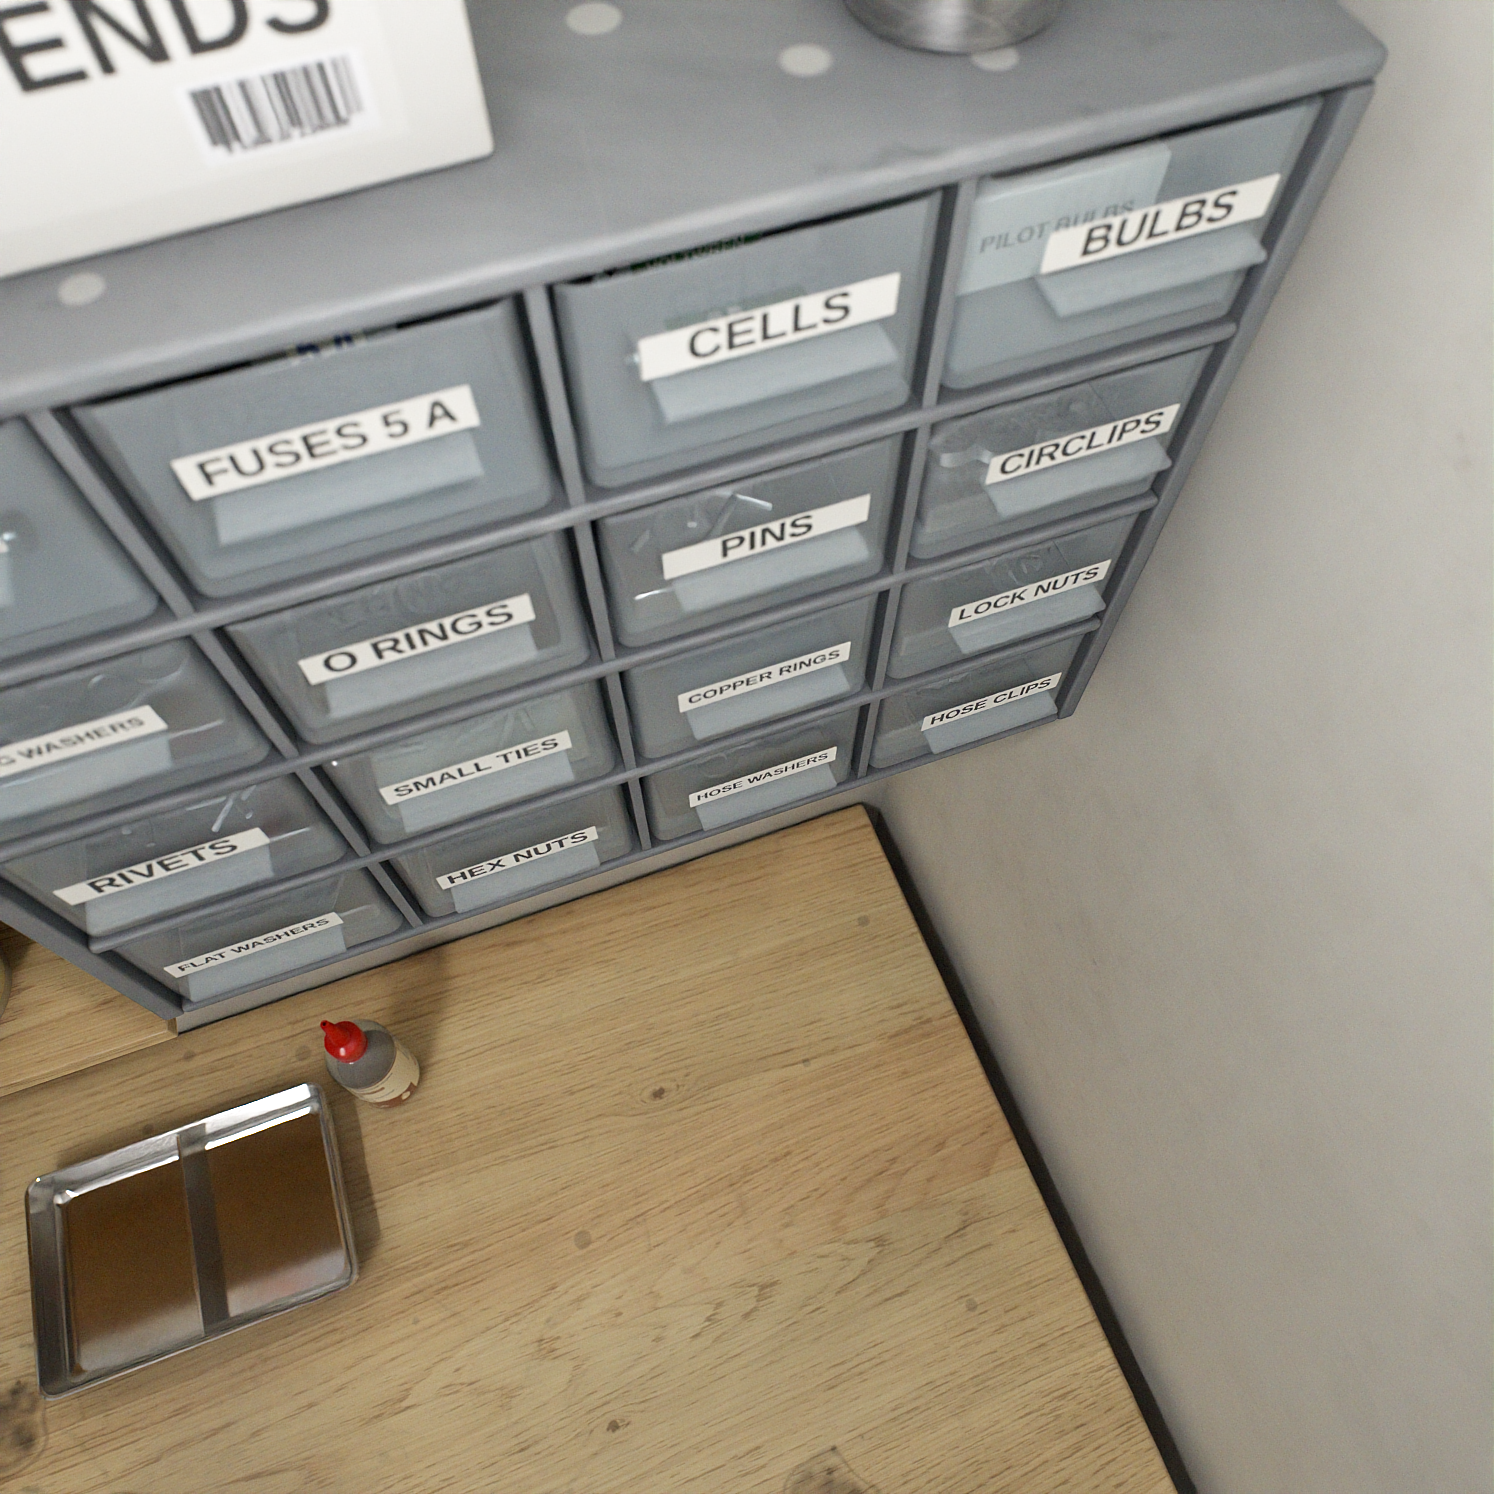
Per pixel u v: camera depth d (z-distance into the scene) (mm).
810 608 370
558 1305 771
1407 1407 473
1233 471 394
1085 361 319
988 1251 786
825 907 904
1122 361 321
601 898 907
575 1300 772
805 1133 823
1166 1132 619
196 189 224
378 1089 779
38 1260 763
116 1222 792
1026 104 251
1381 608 347
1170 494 390
